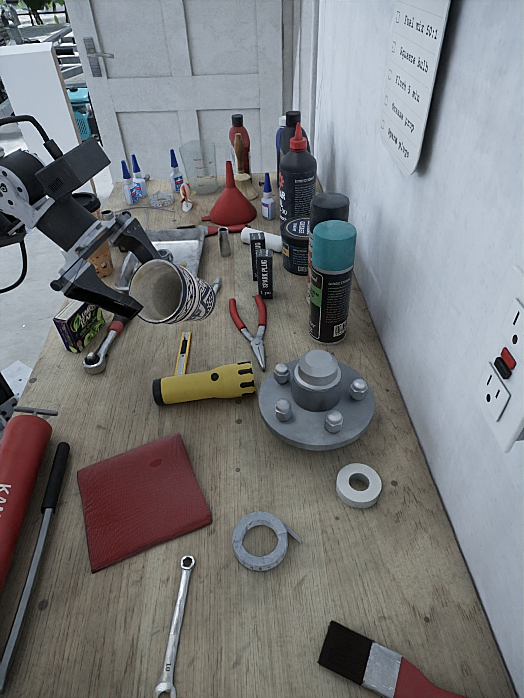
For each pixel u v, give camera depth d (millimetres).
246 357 763
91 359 735
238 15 1905
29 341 2156
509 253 383
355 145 867
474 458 471
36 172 475
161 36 1973
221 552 523
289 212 1002
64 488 593
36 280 2550
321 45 1130
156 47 2002
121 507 563
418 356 612
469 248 451
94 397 710
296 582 496
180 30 1943
